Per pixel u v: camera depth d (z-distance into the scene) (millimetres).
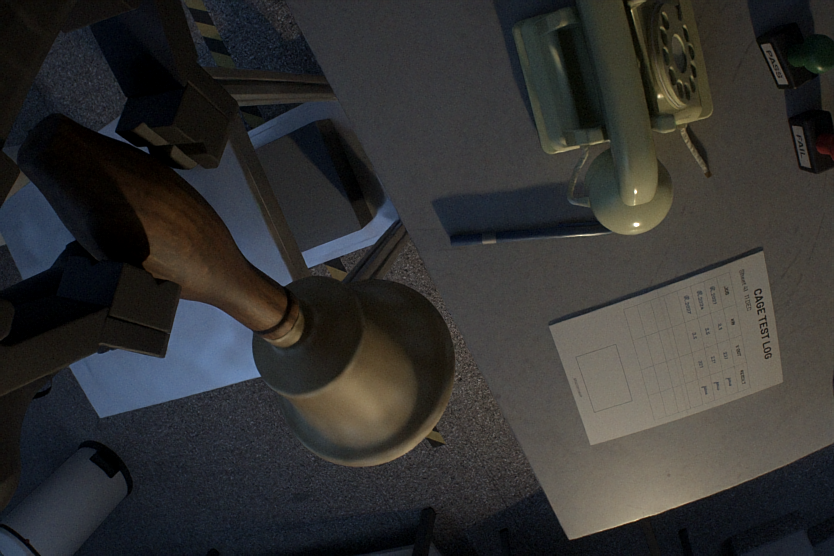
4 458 346
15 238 662
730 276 405
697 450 465
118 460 1898
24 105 1455
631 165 289
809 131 330
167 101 87
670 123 273
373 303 182
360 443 184
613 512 507
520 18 375
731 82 358
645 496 493
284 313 143
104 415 739
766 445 449
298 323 148
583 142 318
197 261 103
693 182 389
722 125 370
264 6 1228
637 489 492
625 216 322
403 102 412
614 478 492
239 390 1637
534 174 412
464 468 1572
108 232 86
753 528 1462
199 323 637
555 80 337
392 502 1676
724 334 422
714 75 359
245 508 1835
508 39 382
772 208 381
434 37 391
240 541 1917
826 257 382
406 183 434
